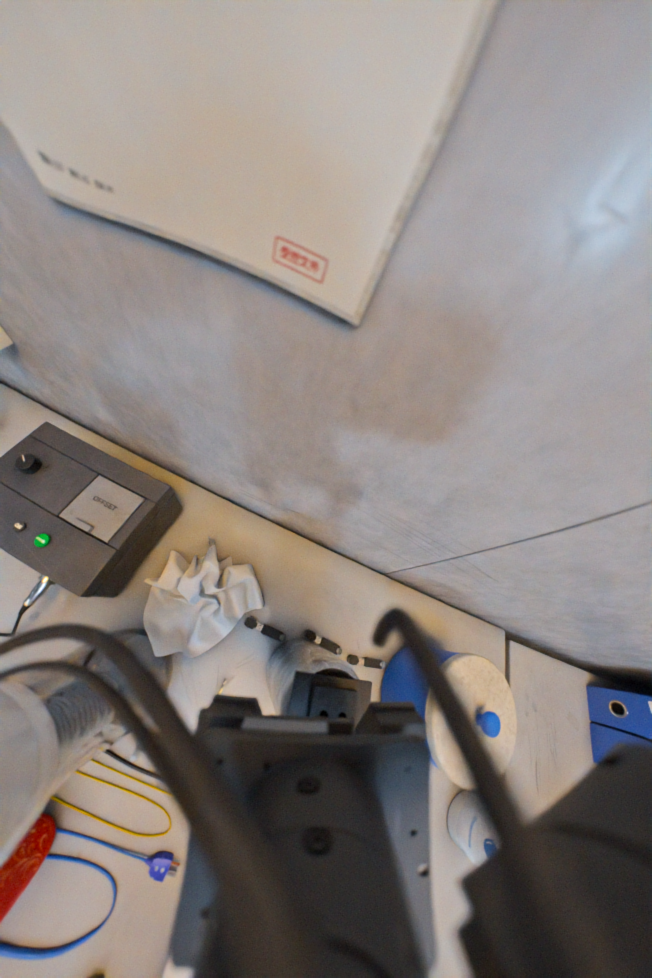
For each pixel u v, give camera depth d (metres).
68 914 0.163
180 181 0.083
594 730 0.403
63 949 0.158
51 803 0.182
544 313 0.085
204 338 0.158
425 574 0.368
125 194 0.091
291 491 0.301
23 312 0.190
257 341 0.147
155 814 0.204
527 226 0.066
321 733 0.092
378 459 0.197
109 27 0.059
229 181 0.080
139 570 0.315
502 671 0.415
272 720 0.099
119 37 0.059
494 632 0.450
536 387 0.110
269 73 0.055
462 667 0.272
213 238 0.101
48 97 0.073
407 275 0.094
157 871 0.180
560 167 0.053
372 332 0.120
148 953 0.166
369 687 0.206
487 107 0.050
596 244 0.062
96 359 0.217
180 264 0.120
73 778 0.196
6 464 0.239
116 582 0.270
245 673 0.300
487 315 0.095
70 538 0.233
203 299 0.134
